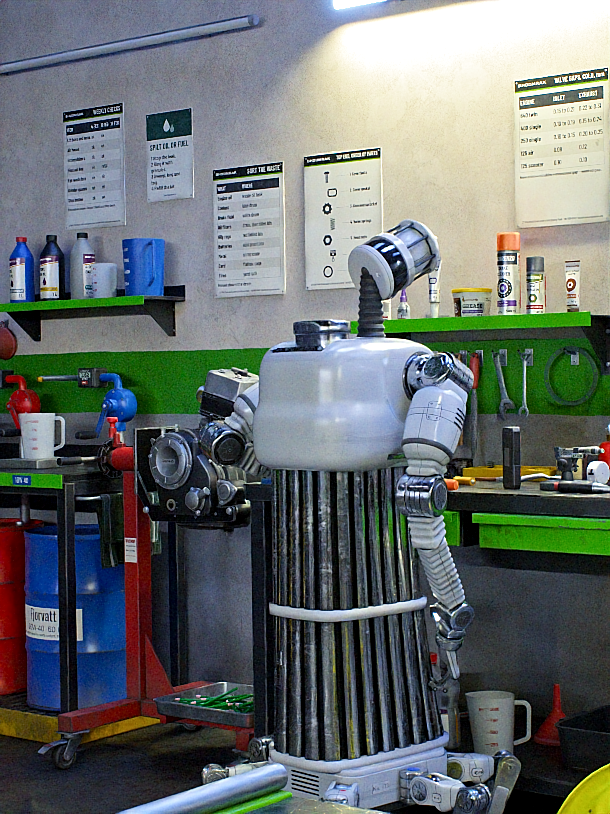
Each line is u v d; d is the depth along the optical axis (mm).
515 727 4366
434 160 4704
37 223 5761
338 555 3533
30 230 5785
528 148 4503
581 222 4406
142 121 5427
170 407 5382
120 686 5139
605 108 4353
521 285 4533
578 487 3768
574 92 4410
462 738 4243
